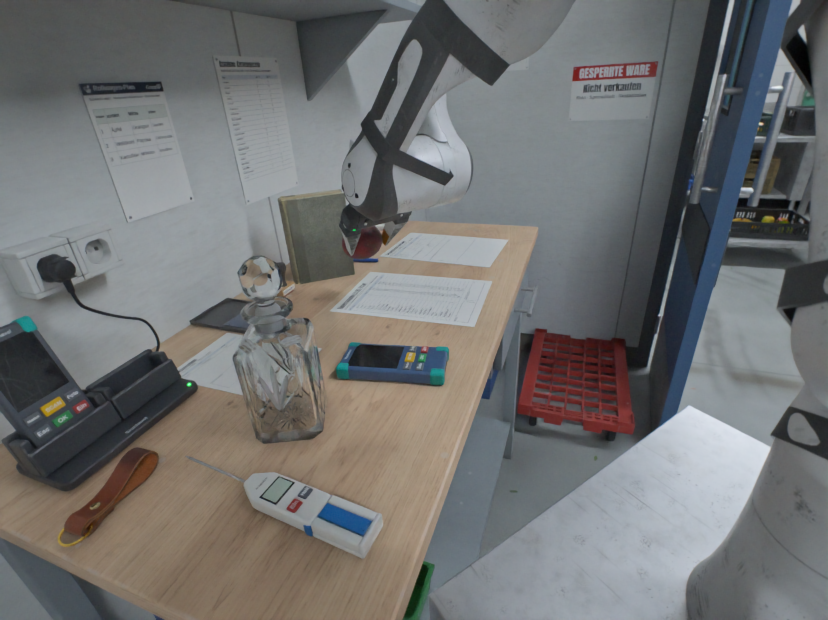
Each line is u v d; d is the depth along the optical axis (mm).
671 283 1876
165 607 385
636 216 1873
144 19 714
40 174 601
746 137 1115
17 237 584
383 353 691
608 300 2081
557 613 401
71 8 611
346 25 1031
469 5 383
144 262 766
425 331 789
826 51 221
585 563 441
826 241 213
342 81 1305
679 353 1432
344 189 554
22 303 598
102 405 568
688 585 411
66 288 588
